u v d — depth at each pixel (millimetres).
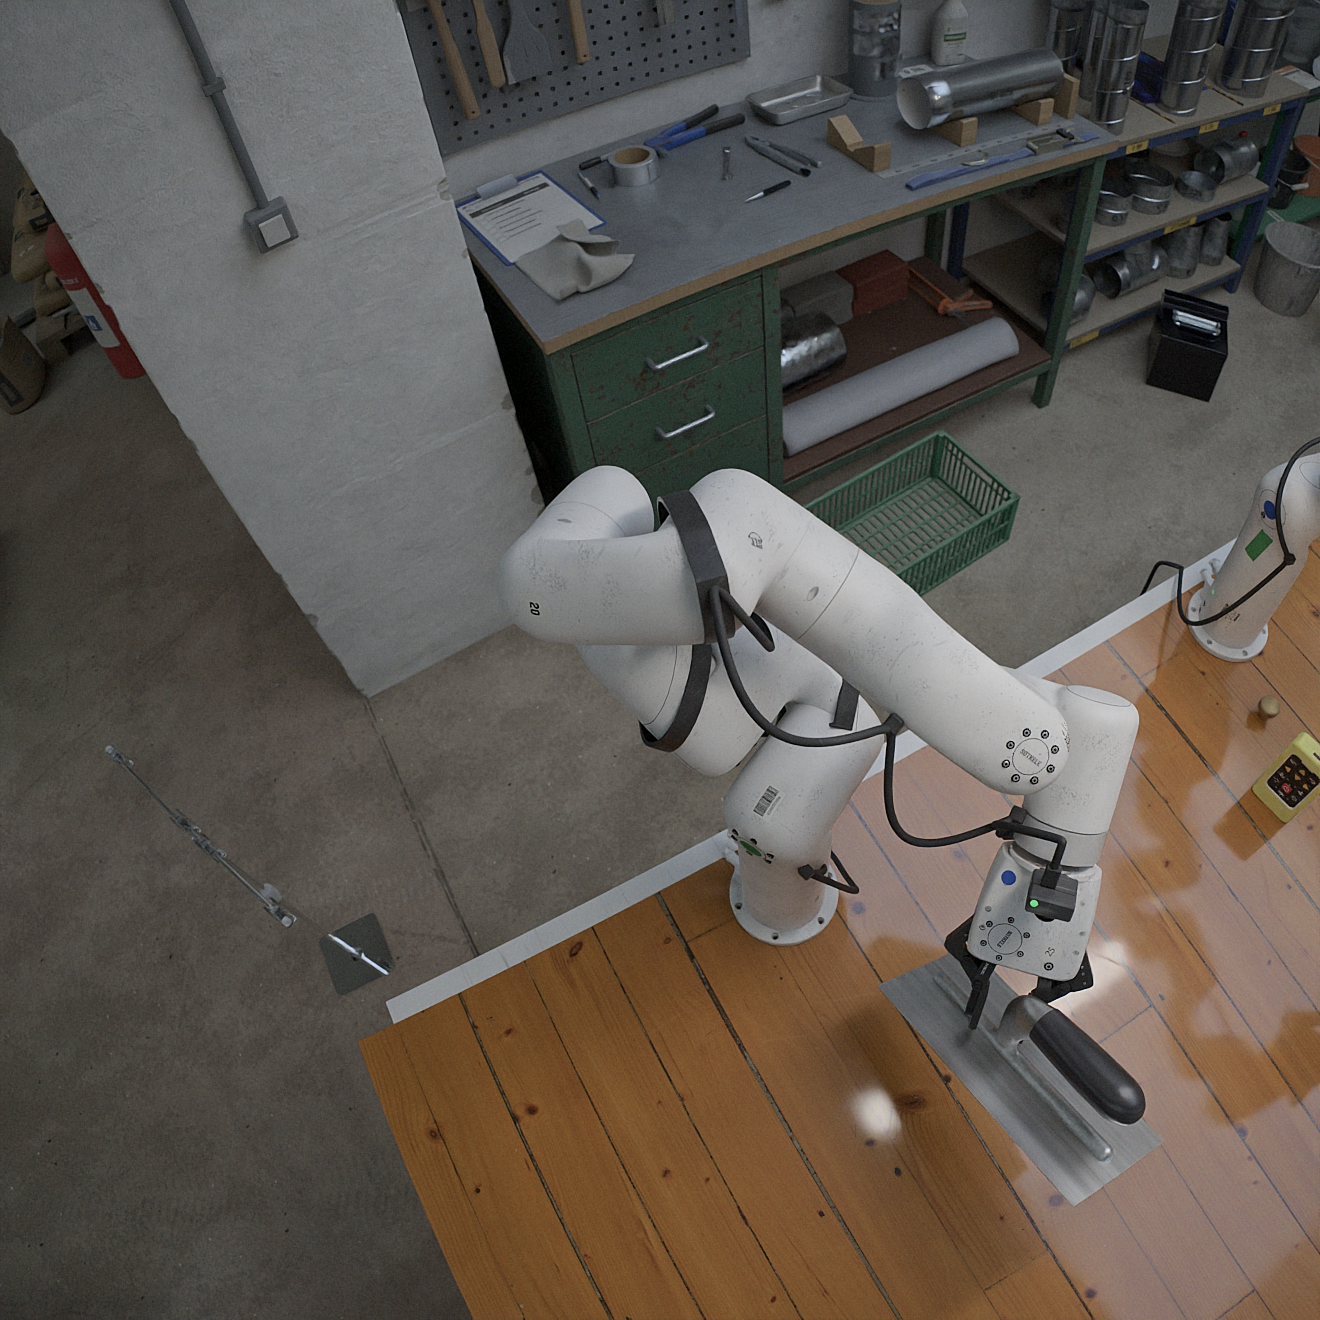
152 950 2016
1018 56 1829
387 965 1960
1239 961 971
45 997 1963
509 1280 875
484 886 2045
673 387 1883
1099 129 1910
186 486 2839
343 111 1250
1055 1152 683
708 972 1040
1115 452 2539
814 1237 877
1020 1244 847
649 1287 863
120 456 2976
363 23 1157
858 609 664
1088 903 719
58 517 2856
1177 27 1957
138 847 2164
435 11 1505
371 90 1247
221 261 1330
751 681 794
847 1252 865
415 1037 1026
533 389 2138
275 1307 1580
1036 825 716
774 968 1036
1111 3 1808
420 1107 982
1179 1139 878
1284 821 1045
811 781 813
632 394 1842
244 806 2201
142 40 1014
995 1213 868
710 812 2090
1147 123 2111
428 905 2031
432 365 1710
